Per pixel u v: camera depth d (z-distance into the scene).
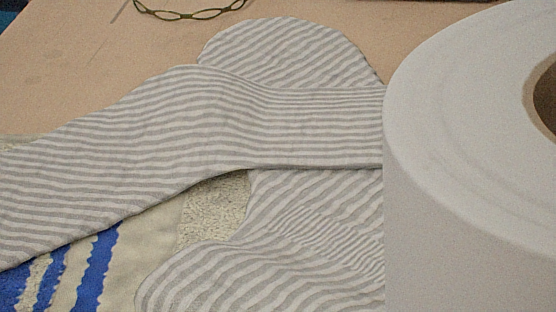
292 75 0.597
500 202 0.302
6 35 0.662
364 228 0.478
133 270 0.473
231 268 0.435
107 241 0.490
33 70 0.627
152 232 0.493
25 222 0.496
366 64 0.602
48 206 0.505
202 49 0.636
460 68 0.359
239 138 0.528
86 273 0.473
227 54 0.619
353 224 0.481
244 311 0.419
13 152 0.542
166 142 0.535
